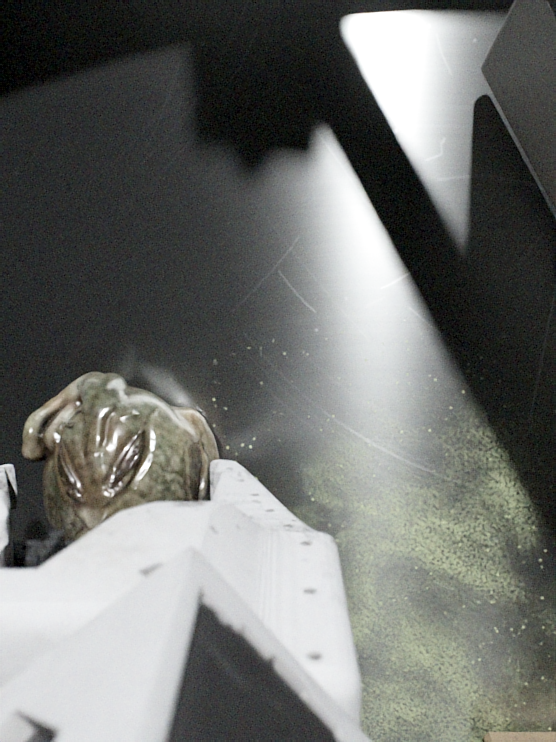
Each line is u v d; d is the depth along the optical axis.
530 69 0.125
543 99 0.126
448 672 0.169
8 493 0.152
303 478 0.169
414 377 0.163
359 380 0.165
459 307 0.160
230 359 0.168
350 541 0.169
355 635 0.171
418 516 0.166
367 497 0.167
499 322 0.159
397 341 0.162
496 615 0.166
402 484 0.166
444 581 0.167
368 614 0.170
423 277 0.160
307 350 0.165
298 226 0.162
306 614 0.073
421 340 0.162
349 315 0.163
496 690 0.168
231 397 0.169
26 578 0.067
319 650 0.067
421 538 0.167
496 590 0.166
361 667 0.172
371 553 0.169
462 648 0.168
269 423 0.168
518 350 0.159
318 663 0.065
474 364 0.161
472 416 0.162
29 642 0.061
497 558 0.165
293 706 0.051
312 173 0.161
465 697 0.170
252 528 0.089
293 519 0.112
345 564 0.170
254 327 0.166
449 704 0.170
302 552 0.088
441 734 0.171
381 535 0.168
